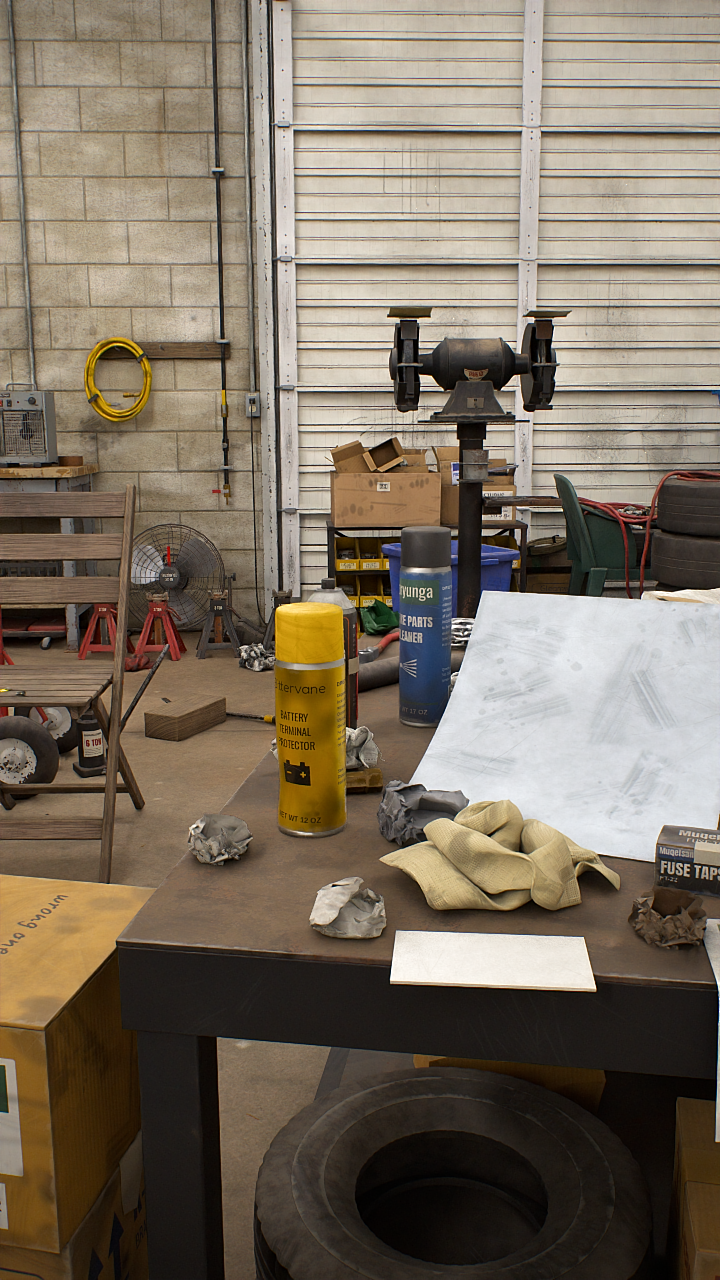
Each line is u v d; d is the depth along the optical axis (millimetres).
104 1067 907
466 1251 1183
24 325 5392
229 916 848
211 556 5351
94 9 5124
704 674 1143
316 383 5442
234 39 5172
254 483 5587
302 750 990
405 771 1199
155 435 5522
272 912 855
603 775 1069
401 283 5407
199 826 951
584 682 1171
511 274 5417
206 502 5597
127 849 2744
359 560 4923
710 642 1162
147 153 5256
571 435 5585
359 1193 1262
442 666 1360
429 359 3327
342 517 4823
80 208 5295
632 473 5635
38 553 2779
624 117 5292
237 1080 1778
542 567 5295
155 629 4974
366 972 786
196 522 5615
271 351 5358
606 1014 763
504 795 1058
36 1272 869
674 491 4190
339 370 5478
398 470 4853
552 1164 1165
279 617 981
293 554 5603
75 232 5315
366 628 1948
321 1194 1104
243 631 5198
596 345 5482
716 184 5369
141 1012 821
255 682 4504
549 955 778
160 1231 867
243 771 3354
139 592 5676
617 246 5410
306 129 5207
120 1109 943
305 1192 1103
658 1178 1296
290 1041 806
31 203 5282
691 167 5349
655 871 892
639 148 5323
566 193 5351
